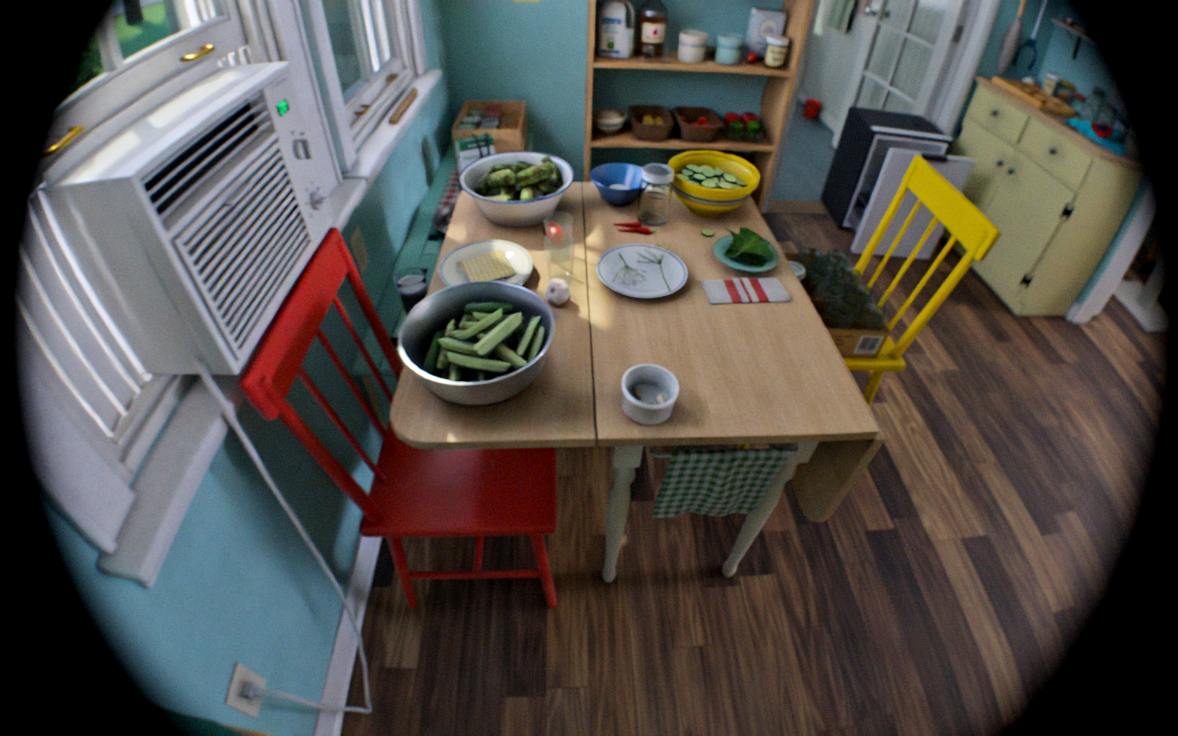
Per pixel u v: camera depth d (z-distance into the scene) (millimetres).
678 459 853
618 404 813
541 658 1175
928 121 2566
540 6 2128
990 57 2279
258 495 840
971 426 1739
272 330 727
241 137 679
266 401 685
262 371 684
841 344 1310
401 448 1086
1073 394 1864
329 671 1041
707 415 803
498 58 2267
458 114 2429
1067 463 1609
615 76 2345
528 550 1380
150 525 517
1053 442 1681
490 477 1043
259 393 672
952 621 1232
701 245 1178
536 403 810
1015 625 1206
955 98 2445
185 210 546
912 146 2539
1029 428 1732
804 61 2301
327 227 913
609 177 1347
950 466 1610
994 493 1529
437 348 808
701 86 2389
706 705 1104
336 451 1168
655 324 963
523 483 1035
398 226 1634
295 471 975
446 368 776
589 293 1028
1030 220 2076
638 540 1412
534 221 1203
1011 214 2187
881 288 2355
